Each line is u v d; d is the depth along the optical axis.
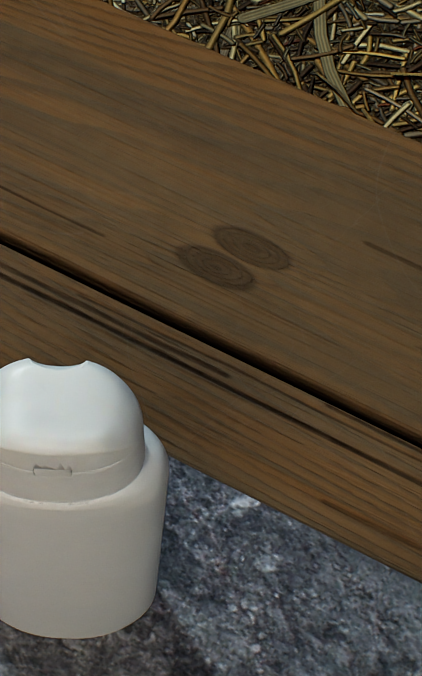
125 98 0.837
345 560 0.734
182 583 0.731
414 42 1.943
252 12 1.963
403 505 0.747
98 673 0.715
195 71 0.843
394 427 0.767
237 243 0.802
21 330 0.785
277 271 0.796
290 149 0.823
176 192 0.814
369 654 0.717
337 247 0.801
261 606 0.726
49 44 0.851
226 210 0.810
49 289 0.793
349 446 0.759
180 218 0.808
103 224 0.807
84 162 0.822
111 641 0.721
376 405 0.767
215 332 0.783
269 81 0.840
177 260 0.799
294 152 0.823
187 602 0.728
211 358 0.777
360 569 0.733
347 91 1.916
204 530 0.741
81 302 0.790
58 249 0.802
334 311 0.787
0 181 0.818
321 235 0.803
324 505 0.747
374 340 0.780
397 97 1.912
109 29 0.854
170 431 0.763
